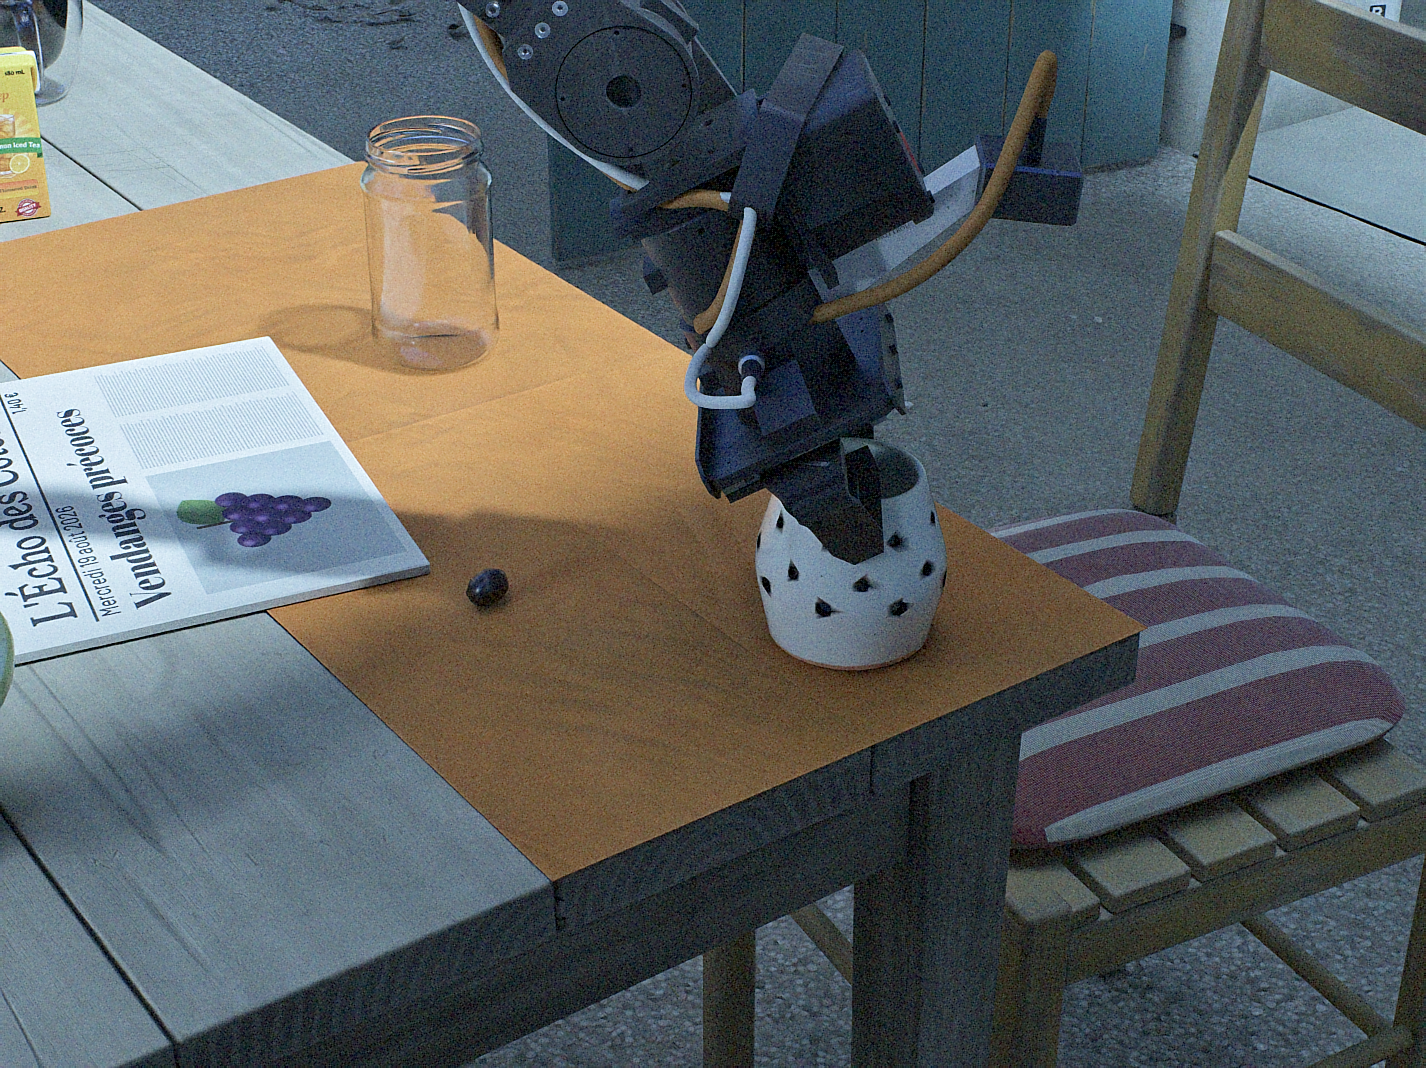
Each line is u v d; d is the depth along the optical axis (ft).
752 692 3.320
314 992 2.775
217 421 4.034
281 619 3.494
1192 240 5.474
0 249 4.782
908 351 10.199
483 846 3.006
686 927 3.370
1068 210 3.072
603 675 3.359
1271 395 9.811
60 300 4.551
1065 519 5.503
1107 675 3.472
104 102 5.619
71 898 2.916
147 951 2.819
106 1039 2.681
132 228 4.886
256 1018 2.736
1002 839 3.686
